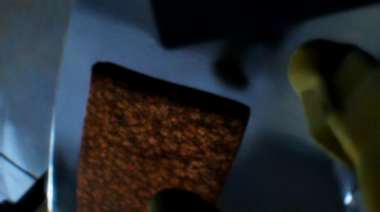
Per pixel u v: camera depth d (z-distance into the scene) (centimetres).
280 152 19.1
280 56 18.2
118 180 19.1
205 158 18.4
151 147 18.5
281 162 19.2
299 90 9.0
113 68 19.0
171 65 18.7
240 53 18.3
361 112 5.4
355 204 18.0
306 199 19.5
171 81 18.8
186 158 18.4
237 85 18.6
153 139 18.3
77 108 19.6
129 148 18.6
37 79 116.4
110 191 19.3
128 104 18.1
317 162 19.0
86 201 19.6
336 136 6.1
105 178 19.1
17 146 123.3
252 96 18.6
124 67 18.9
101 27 18.7
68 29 18.9
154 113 18.0
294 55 9.2
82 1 18.6
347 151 5.2
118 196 19.3
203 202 10.3
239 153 19.2
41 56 114.8
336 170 19.0
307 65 8.6
